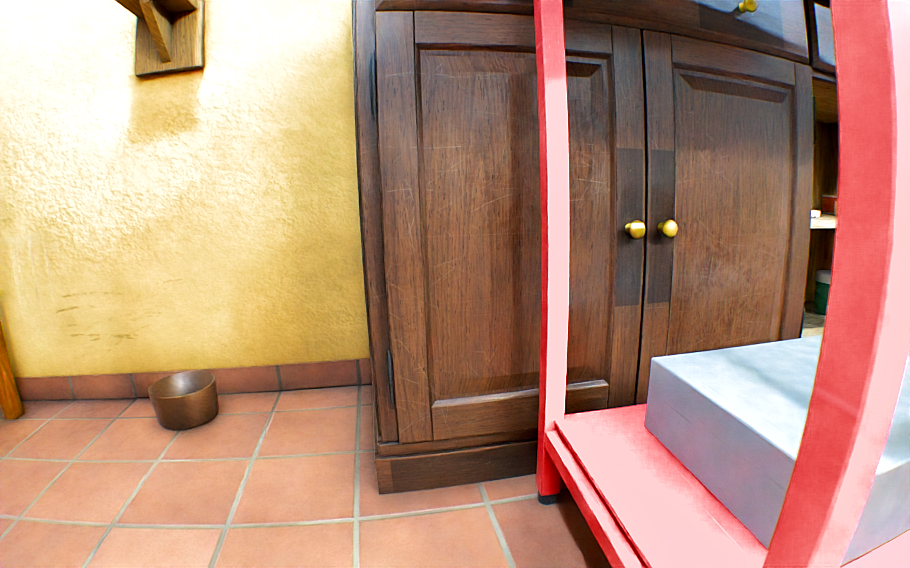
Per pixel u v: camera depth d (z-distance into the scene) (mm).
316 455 813
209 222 990
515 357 679
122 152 915
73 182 902
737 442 390
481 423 691
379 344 659
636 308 698
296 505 665
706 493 431
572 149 628
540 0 502
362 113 588
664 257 688
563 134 541
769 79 660
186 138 940
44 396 982
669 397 519
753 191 697
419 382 659
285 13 920
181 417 873
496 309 658
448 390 675
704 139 661
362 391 1098
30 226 897
